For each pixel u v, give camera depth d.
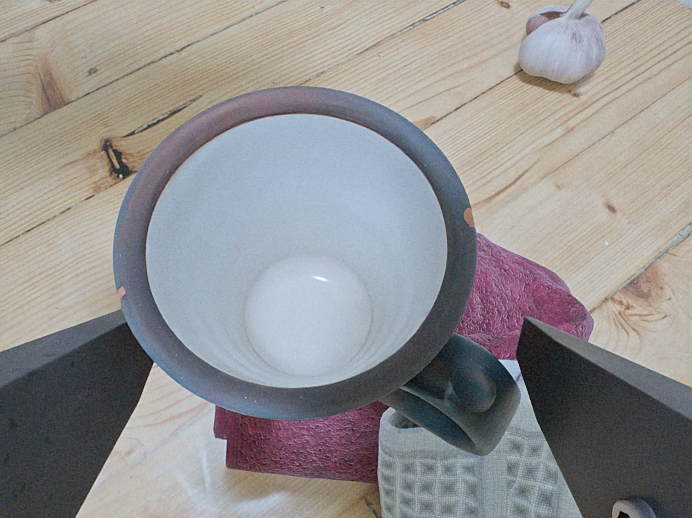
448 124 0.307
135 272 0.081
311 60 0.322
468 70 0.324
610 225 0.284
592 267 0.273
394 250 0.116
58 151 0.288
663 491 0.063
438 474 0.176
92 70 0.312
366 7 0.342
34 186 0.279
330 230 0.133
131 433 0.231
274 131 0.101
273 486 0.225
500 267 0.231
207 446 0.230
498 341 0.206
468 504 0.176
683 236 0.283
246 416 0.214
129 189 0.086
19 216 0.271
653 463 0.065
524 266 0.235
